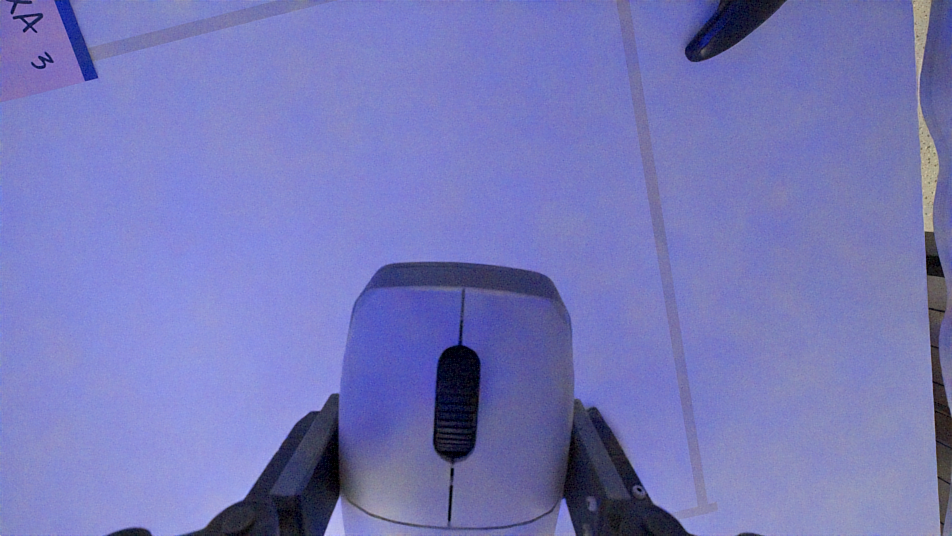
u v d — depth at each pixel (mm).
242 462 399
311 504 77
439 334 77
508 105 349
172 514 407
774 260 380
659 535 64
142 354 378
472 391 75
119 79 337
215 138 347
